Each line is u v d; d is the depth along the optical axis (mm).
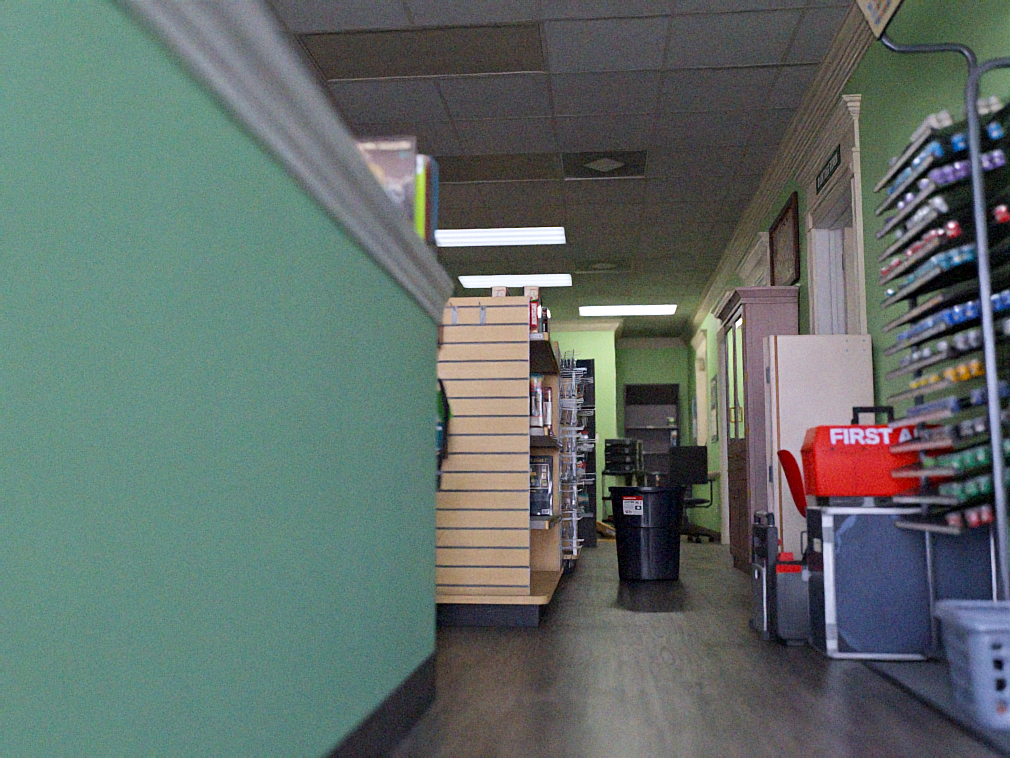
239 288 1220
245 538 1232
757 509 6199
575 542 6540
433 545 2613
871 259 4641
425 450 2508
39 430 781
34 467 774
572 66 5166
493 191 7320
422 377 2477
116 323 908
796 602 3486
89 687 853
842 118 4947
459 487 4039
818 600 3312
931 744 2121
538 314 4402
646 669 3012
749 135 6165
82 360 848
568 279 10377
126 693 920
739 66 5159
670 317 12617
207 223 1122
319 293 1570
